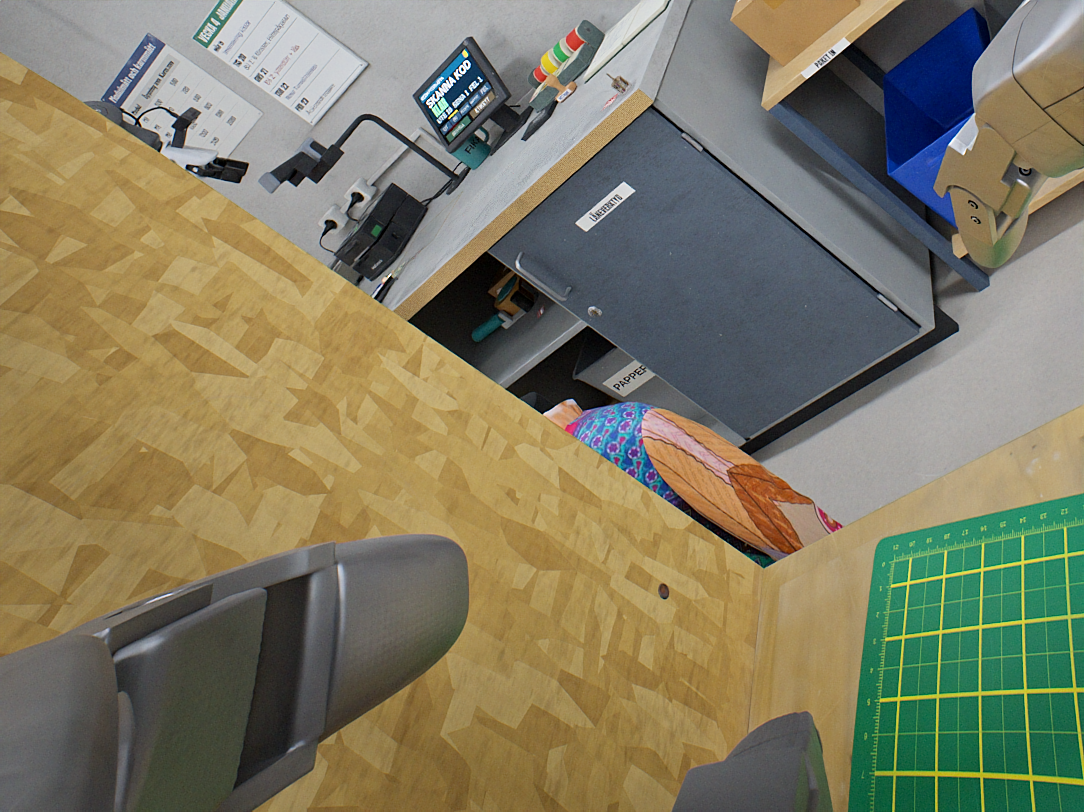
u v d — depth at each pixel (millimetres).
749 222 1837
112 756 84
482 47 2506
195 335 459
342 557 158
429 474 496
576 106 2045
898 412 1965
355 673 152
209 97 2710
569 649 491
